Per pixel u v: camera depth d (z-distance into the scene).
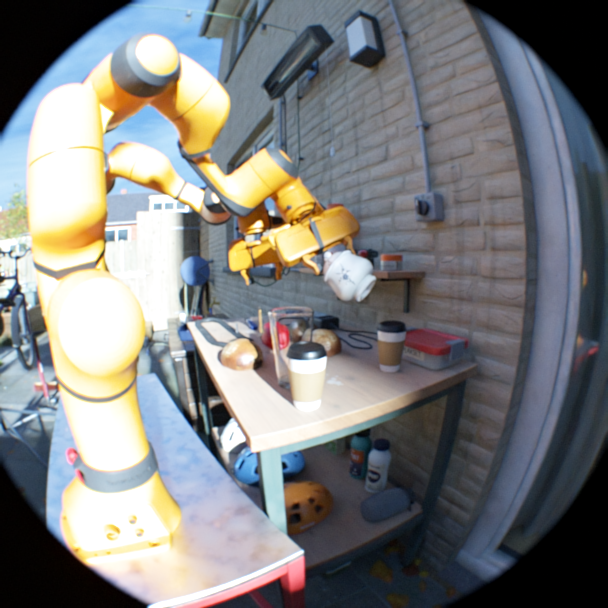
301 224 0.722
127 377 0.285
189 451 0.559
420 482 0.834
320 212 0.732
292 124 1.507
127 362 0.254
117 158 0.636
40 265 0.259
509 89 0.505
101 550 0.235
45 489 0.911
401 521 0.682
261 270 1.984
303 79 1.347
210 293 4.243
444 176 0.708
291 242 0.651
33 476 0.961
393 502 0.700
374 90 0.889
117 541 0.260
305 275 1.512
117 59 0.219
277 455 0.441
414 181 0.814
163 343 4.094
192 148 0.479
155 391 0.855
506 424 0.587
